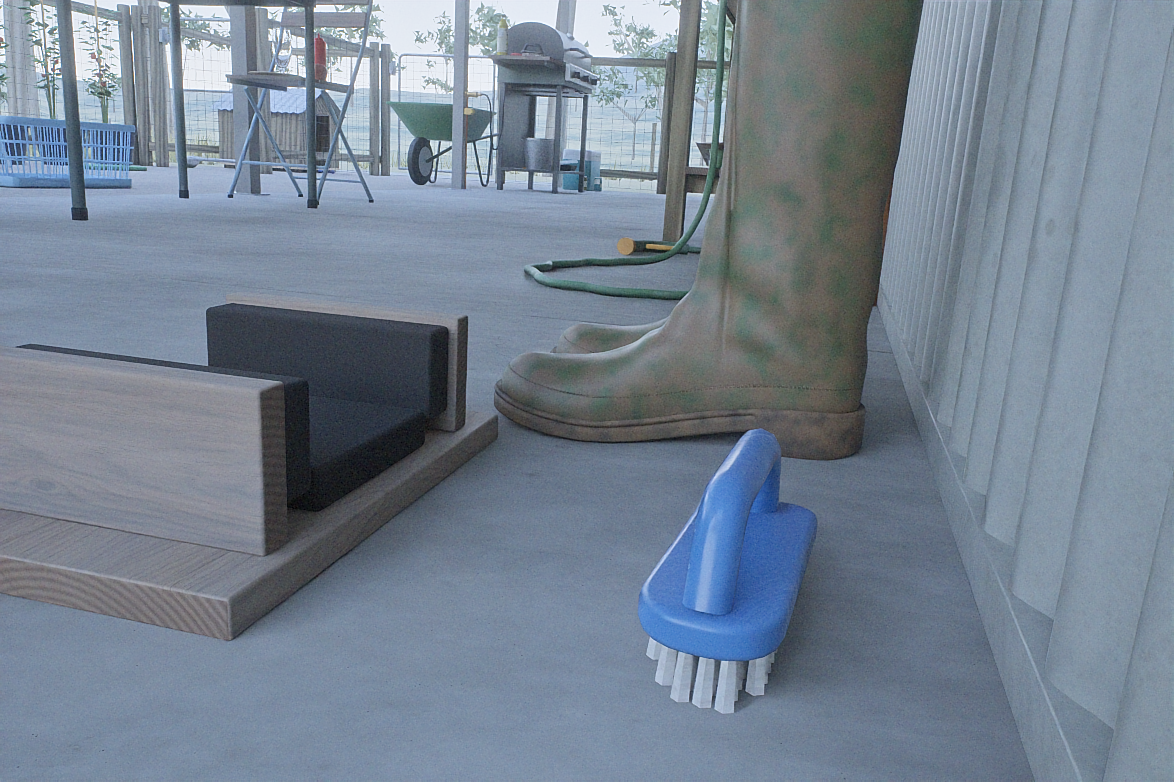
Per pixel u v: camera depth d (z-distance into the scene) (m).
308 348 0.603
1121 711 0.260
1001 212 0.568
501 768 0.312
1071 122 0.415
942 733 0.347
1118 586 0.302
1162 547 0.244
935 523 0.564
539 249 2.204
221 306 0.624
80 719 0.325
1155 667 0.244
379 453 0.526
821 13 0.600
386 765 0.310
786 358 0.663
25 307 1.083
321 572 0.449
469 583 0.447
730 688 0.351
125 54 7.035
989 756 0.335
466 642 0.392
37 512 0.445
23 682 0.344
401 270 1.643
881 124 0.618
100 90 6.574
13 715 0.325
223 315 0.614
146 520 0.428
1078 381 0.365
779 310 0.656
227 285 1.356
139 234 1.993
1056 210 0.424
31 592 0.403
